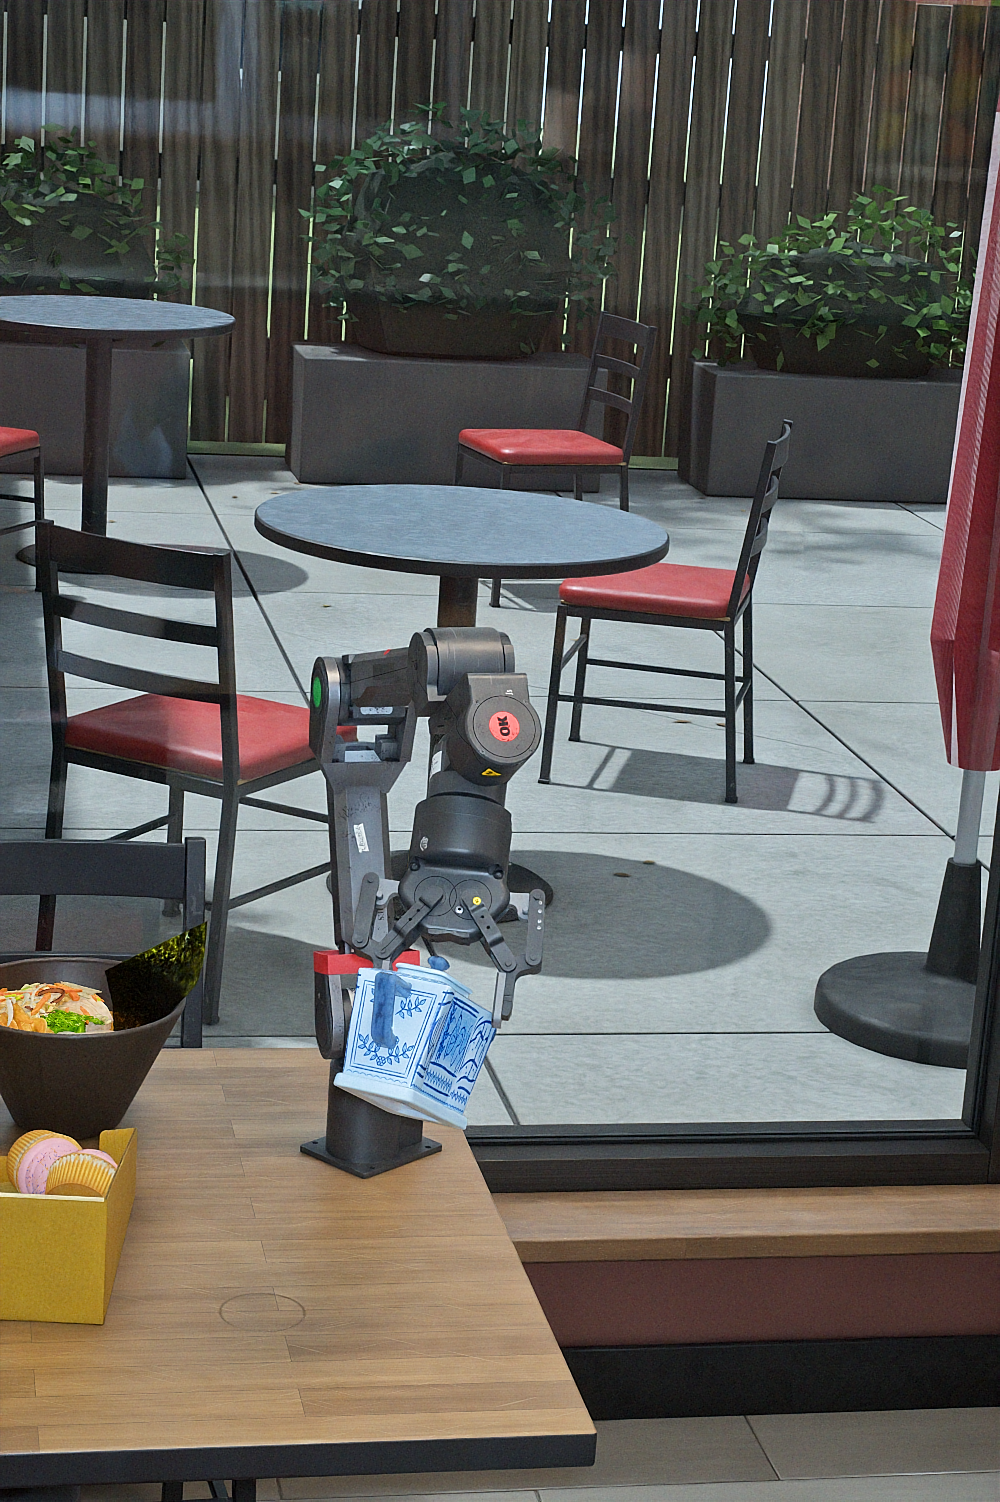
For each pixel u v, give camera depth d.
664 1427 3.588
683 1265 3.570
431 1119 2.089
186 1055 2.686
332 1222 2.347
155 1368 2.082
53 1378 2.057
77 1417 2.004
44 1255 2.126
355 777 2.456
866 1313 3.639
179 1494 3.273
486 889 2.118
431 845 2.109
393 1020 2.021
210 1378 2.073
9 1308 2.137
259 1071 2.659
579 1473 3.462
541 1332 2.179
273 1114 2.561
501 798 2.145
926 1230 3.488
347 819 2.453
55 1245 2.125
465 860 2.110
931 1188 3.610
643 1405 3.598
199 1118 2.541
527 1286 2.255
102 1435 1.982
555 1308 3.552
